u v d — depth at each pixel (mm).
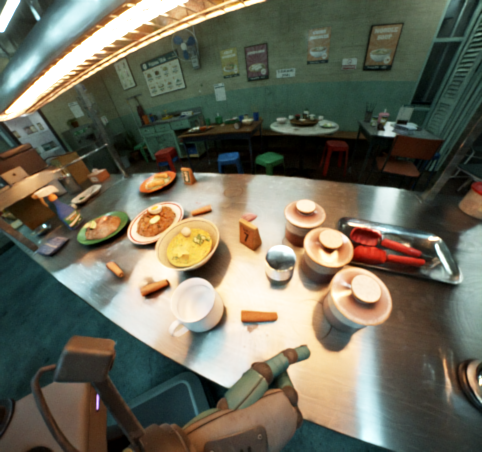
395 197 554
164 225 567
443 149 1901
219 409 95
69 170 1102
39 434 232
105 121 3435
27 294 1508
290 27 1851
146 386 888
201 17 222
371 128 1652
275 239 497
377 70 1846
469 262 334
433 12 1305
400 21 1453
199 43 2291
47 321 1256
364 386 227
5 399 267
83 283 463
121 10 187
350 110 2303
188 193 758
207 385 808
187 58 2308
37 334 1171
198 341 322
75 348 68
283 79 2336
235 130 2071
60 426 242
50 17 170
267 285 398
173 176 880
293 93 2432
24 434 231
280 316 340
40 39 187
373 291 241
